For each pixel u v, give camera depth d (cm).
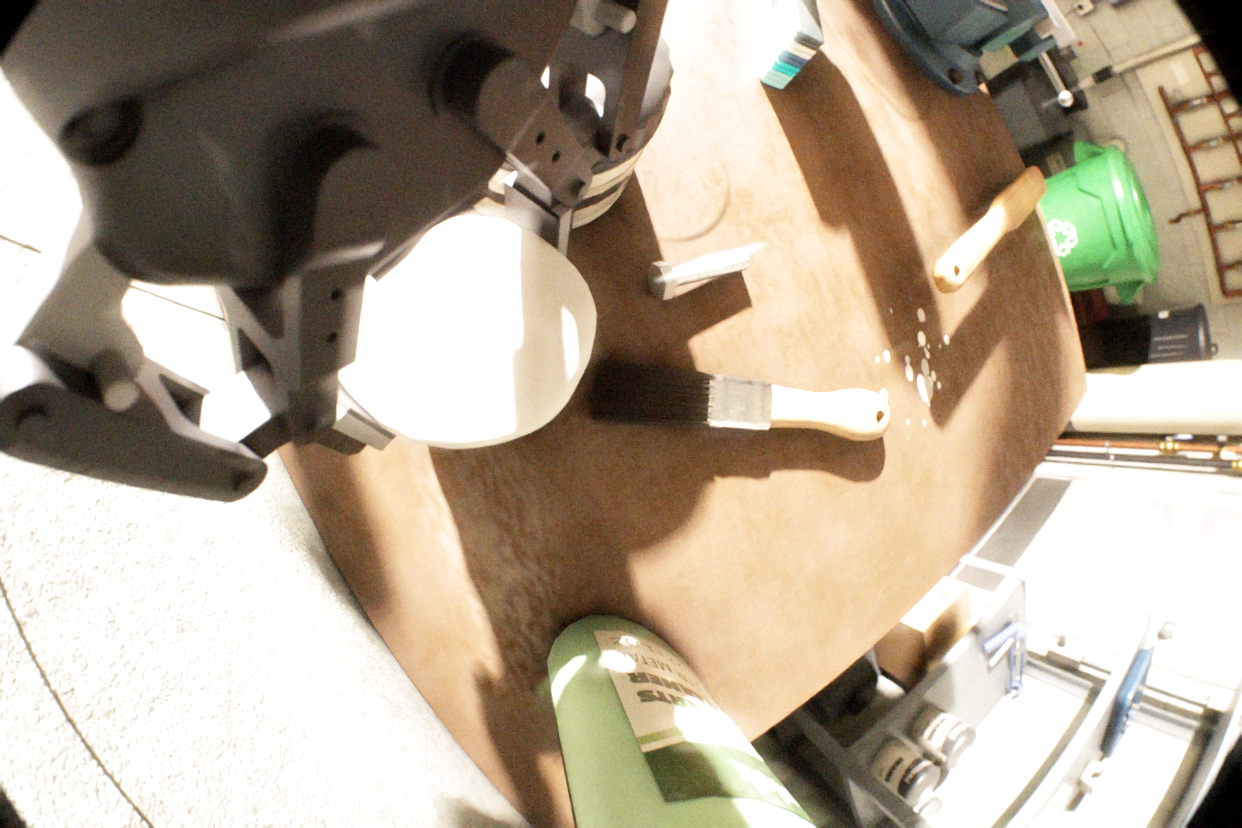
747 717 22.2
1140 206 79.1
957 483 26.3
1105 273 101.3
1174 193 91.3
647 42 7.7
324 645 13.7
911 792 60.7
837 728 112.1
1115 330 141.5
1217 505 64.8
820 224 23.0
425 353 11.0
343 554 17.2
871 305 23.9
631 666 15.0
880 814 74.8
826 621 23.4
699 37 21.1
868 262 23.9
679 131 20.8
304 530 16.3
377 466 17.6
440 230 11.2
